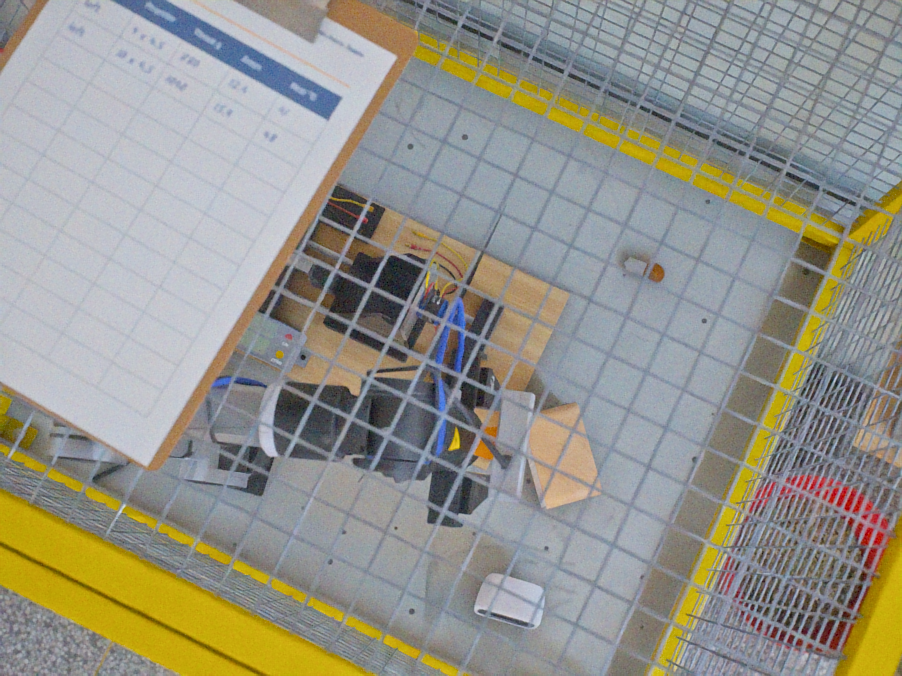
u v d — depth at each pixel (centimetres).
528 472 140.3
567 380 76.6
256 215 77.8
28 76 79.2
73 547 73.8
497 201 145.3
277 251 77.5
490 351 140.3
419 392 92.5
